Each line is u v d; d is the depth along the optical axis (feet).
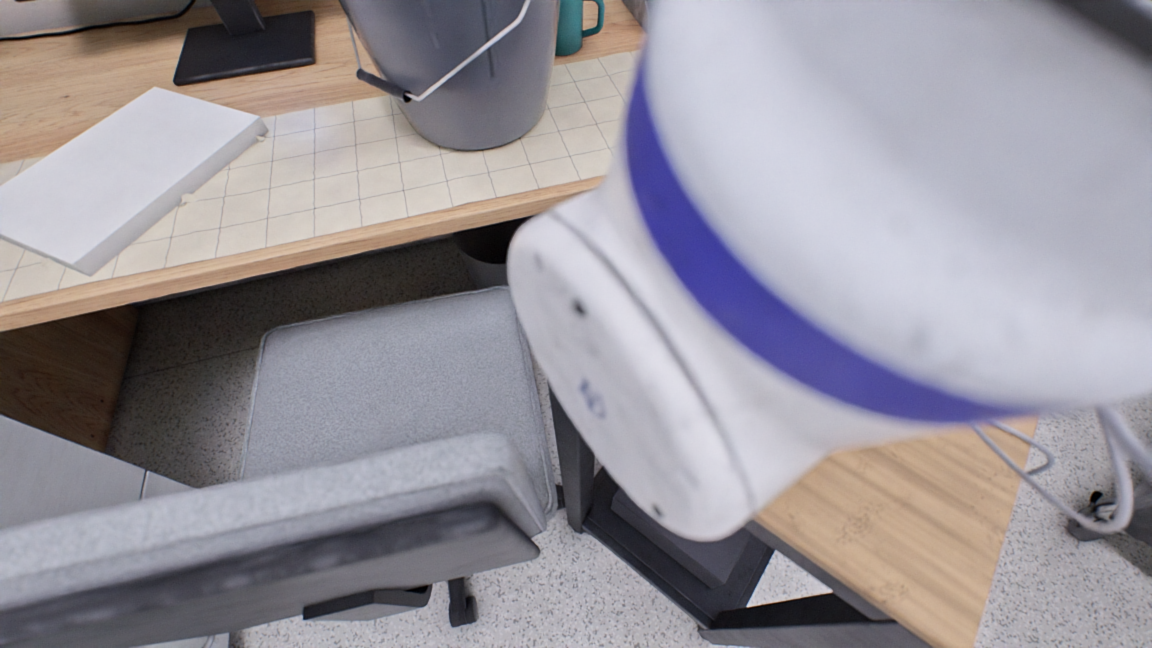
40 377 3.613
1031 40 0.189
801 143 0.280
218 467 3.899
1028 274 0.256
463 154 2.202
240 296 4.848
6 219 1.911
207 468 3.897
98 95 2.531
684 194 0.345
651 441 0.568
